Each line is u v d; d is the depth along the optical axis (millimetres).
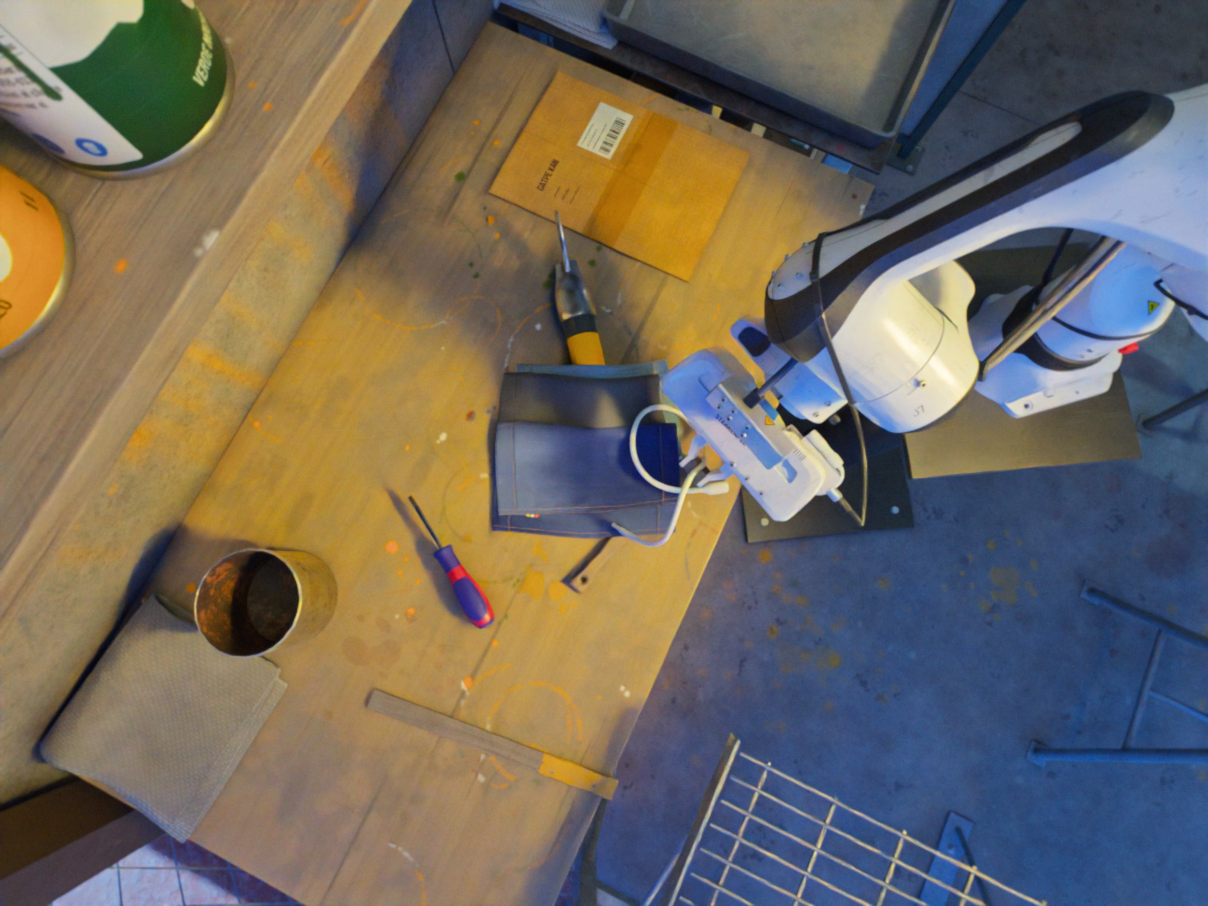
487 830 701
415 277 823
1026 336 514
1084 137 342
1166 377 1745
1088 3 1973
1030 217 367
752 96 866
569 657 736
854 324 447
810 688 1587
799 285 455
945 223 388
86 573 656
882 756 1558
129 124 289
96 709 689
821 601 1627
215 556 755
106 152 299
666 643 739
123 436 311
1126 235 354
